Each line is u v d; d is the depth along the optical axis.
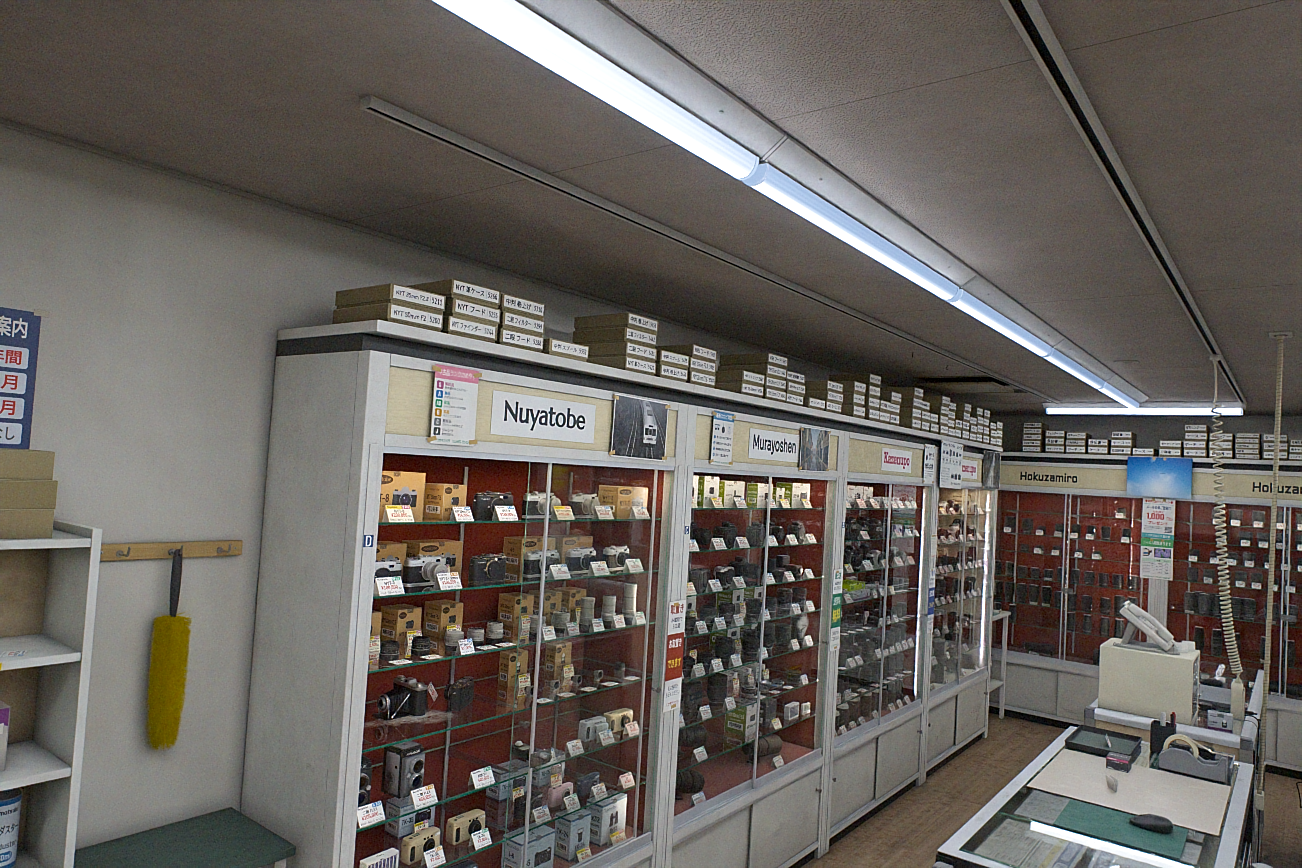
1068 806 2.461
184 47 1.464
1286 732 5.783
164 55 1.498
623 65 1.350
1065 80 1.357
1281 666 5.859
